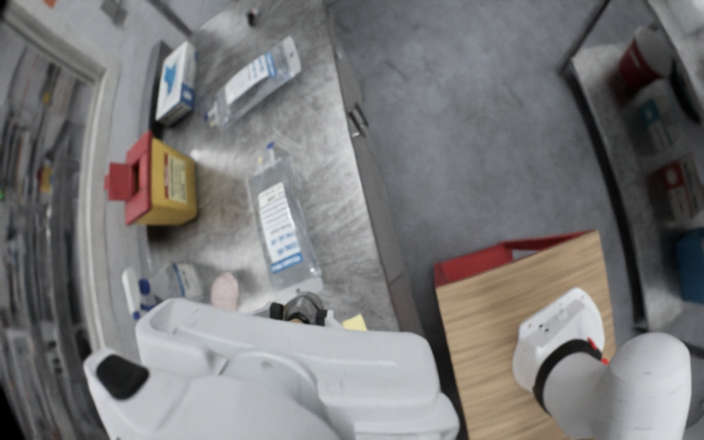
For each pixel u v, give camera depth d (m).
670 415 0.127
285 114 0.592
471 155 1.479
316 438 0.072
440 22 1.617
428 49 1.591
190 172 0.570
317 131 0.579
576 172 1.425
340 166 0.564
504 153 1.469
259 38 0.638
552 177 1.431
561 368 0.348
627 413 0.158
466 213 1.438
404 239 1.440
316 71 0.603
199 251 0.562
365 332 0.181
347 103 0.897
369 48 1.621
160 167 0.455
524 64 1.539
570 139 1.454
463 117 1.513
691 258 0.975
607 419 0.179
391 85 1.570
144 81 0.583
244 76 0.562
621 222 1.362
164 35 0.679
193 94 0.629
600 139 1.441
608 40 1.535
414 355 0.162
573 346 0.379
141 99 0.571
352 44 1.635
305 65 0.608
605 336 0.487
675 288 1.084
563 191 1.416
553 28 1.568
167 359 0.090
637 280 1.301
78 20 0.238
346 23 1.667
